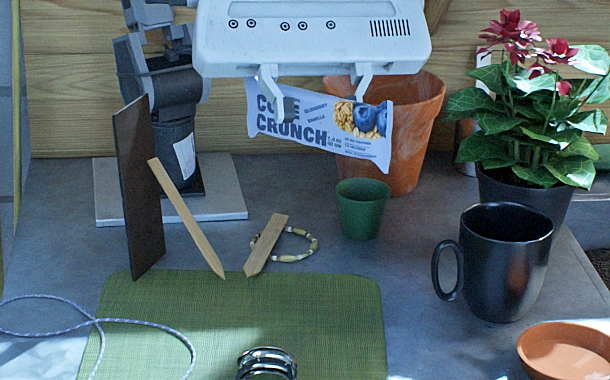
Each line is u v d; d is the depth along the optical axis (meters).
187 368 1.101
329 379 1.092
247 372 1.094
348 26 1.049
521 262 1.140
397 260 1.294
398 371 1.111
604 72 1.244
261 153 1.521
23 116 1.510
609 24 1.499
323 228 1.353
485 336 1.168
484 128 1.212
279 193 1.427
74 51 1.437
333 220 1.371
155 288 1.223
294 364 1.065
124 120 1.186
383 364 1.116
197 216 1.353
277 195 1.422
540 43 1.500
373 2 1.063
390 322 1.185
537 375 1.091
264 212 1.383
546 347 1.144
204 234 1.332
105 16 1.423
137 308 1.188
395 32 1.055
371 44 1.047
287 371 1.079
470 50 1.495
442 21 1.473
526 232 1.205
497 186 1.250
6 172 1.540
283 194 1.425
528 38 1.188
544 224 1.182
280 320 1.177
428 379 1.102
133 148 1.207
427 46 1.057
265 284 1.236
